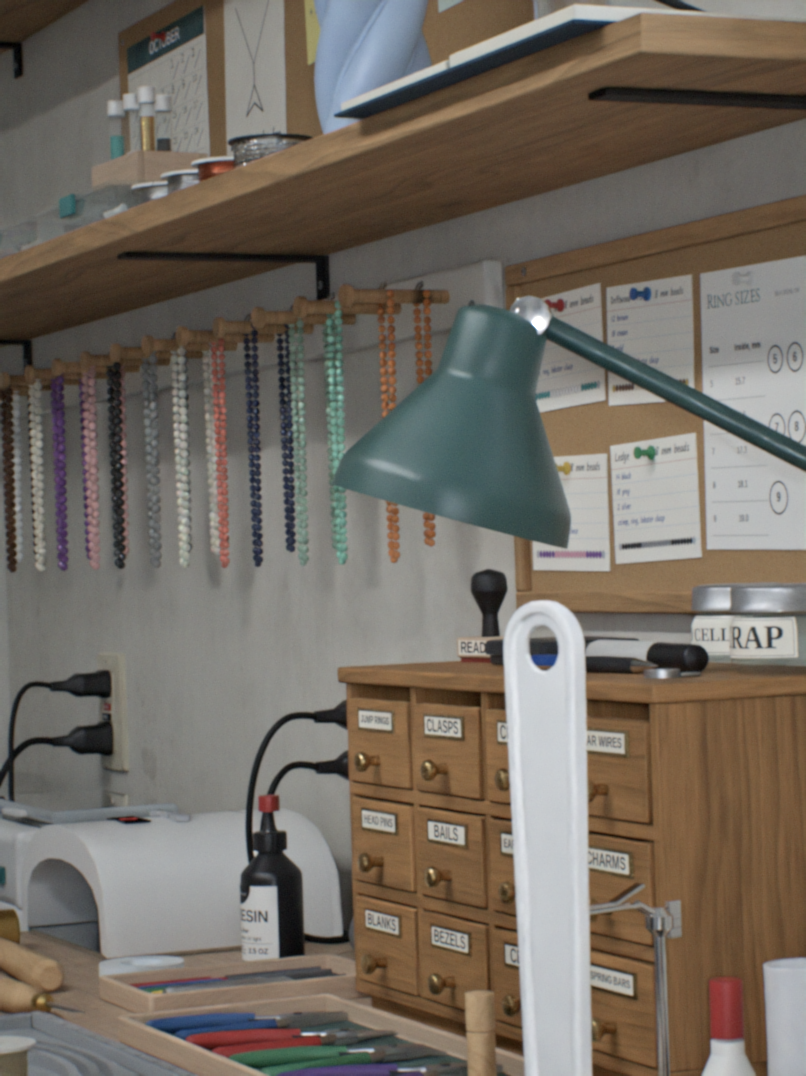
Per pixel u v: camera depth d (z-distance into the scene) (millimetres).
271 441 2323
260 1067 1569
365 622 2160
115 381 2463
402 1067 1519
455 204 1912
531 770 769
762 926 1432
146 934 2059
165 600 2568
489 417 1282
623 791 1437
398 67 1743
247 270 2298
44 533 2691
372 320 2093
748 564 1633
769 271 1602
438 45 1990
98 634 2745
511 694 772
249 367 2182
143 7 2577
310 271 2238
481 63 1480
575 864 756
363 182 1784
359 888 1751
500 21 1902
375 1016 1690
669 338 1706
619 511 1769
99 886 2056
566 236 1846
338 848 2220
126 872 2067
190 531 2406
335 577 2210
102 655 2717
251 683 2380
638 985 1428
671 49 1358
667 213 1726
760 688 1429
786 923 1438
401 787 1687
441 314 1985
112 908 2050
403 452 1274
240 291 2377
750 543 1629
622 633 1793
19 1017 1735
